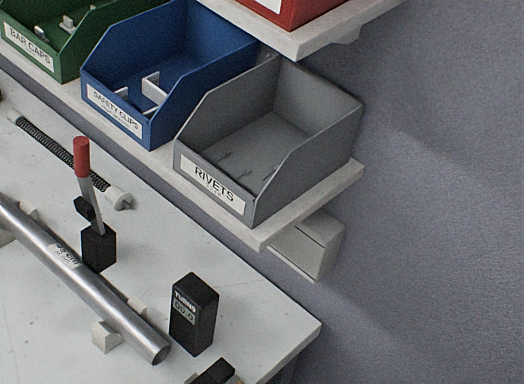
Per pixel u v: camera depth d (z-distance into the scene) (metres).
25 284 1.199
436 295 1.040
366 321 1.174
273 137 1.027
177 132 1.001
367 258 1.102
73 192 1.352
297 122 1.044
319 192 0.966
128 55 1.056
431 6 0.832
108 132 1.016
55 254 1.172
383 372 1.206
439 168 0.930
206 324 1.096
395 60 0.899
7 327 1.140
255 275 1.266
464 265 0.978
